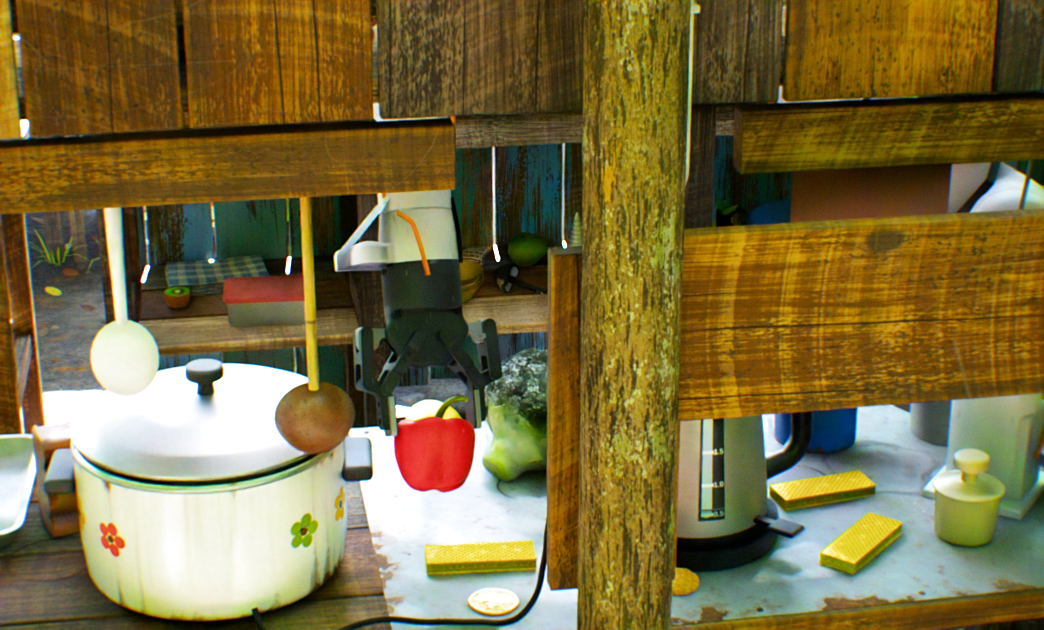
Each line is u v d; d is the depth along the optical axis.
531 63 1.435
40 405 3.839
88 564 1.688
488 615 1.678
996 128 1.539
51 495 1.810
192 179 1.431
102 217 3.268
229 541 1.605
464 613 1.682
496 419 1.935
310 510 1.646
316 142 1.438
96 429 1.645
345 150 1.445
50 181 1.411
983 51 1.499
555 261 1.430
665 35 1.301
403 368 1.689
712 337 1.441
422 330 1.707
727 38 1.456
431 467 1.679
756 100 1.479
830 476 1.924
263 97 1.406
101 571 1.657
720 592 1.718
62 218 5.083
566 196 3.946
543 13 1.422
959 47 1.494
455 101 1.434
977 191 1.818
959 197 1.848
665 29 1.300
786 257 1.429
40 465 1.811
